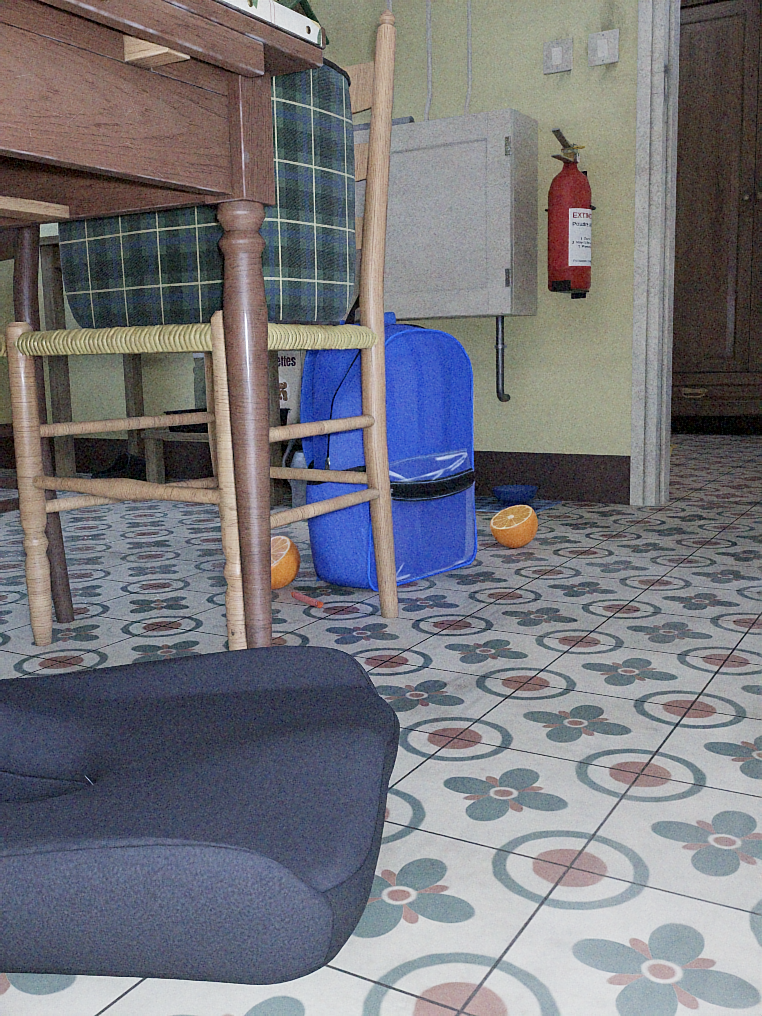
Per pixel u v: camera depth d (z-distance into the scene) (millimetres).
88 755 915
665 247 2519
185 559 2035
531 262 2610
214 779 797
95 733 933
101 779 846
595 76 2502
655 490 2584
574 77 2528
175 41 849
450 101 2705
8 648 1431
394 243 2657
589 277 2507
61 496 3017
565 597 1655
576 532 2239
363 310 1452
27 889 634
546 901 744
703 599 1622
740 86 4309
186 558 2045
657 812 883
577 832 849
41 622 1430
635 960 670
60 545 1536
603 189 2533
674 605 1588
